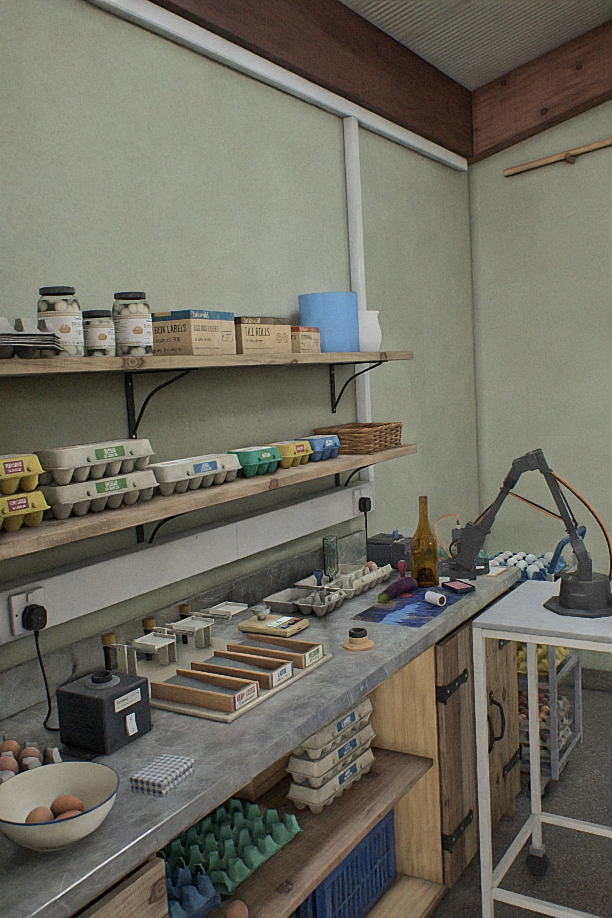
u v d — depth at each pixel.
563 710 3.289
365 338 2.926
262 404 2.706
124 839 1.338
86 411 2.071
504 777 2.874
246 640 2.197
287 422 2.831
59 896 1.202
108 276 2.129
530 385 4.168
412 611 2.492
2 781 1.456
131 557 2.100
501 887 2.645
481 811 2.287
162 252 2.299
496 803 2.817
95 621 2.102
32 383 1.931
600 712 3.902
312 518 2.826
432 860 2.500
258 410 2.688
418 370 3.715
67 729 1.682
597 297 3.959
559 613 2.247
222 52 2.453
